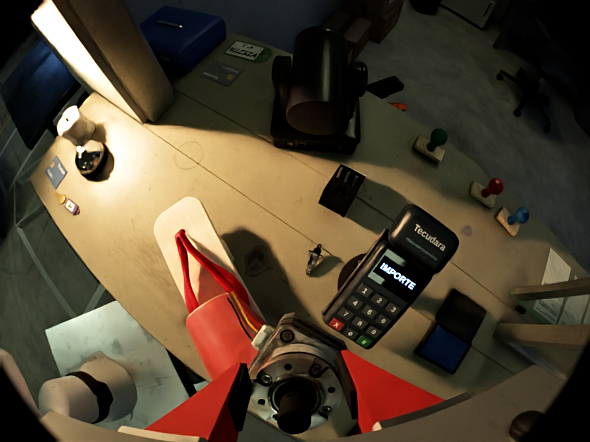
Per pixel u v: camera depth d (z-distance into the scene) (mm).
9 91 825
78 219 495
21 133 727
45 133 1679
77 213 495
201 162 515
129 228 486
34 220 1479
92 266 468
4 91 835
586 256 1285
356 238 471
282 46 1442
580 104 1534
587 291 227
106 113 563
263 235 477
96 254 474
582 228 1345
